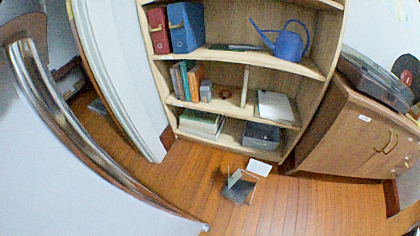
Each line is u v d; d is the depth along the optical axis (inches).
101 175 2.14
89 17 9.34
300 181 28.49
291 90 28.93
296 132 25.39
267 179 30.52
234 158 36.14
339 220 17.19
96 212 2.10
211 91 29.65
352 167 16.98
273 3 17.43
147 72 25.24
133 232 3.53
